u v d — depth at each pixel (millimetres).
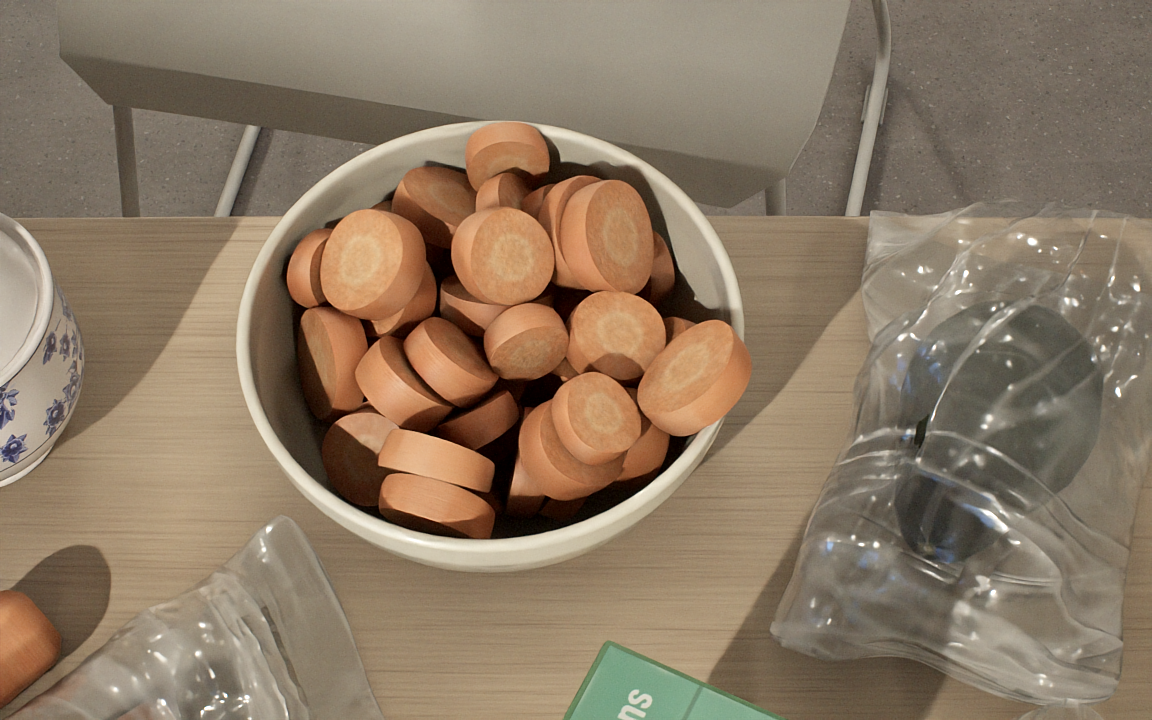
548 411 680
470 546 655
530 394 742
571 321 701
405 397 682
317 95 1224
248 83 1229
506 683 699
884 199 1725
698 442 672
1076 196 1723
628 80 1210
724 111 1195
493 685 699
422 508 666
